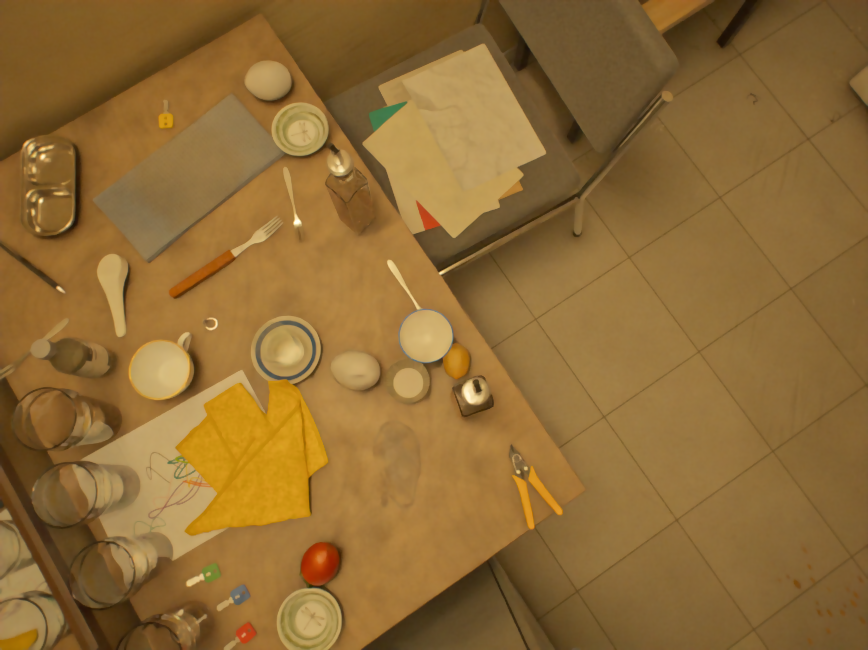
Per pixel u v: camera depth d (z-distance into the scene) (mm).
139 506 996
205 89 1115
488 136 1398
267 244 1068
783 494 1727
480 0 1421
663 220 1856
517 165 1387
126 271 1042
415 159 1387
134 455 1009
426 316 1016
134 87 1114
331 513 996
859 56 1947
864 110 1917
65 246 1065
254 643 963
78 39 997
